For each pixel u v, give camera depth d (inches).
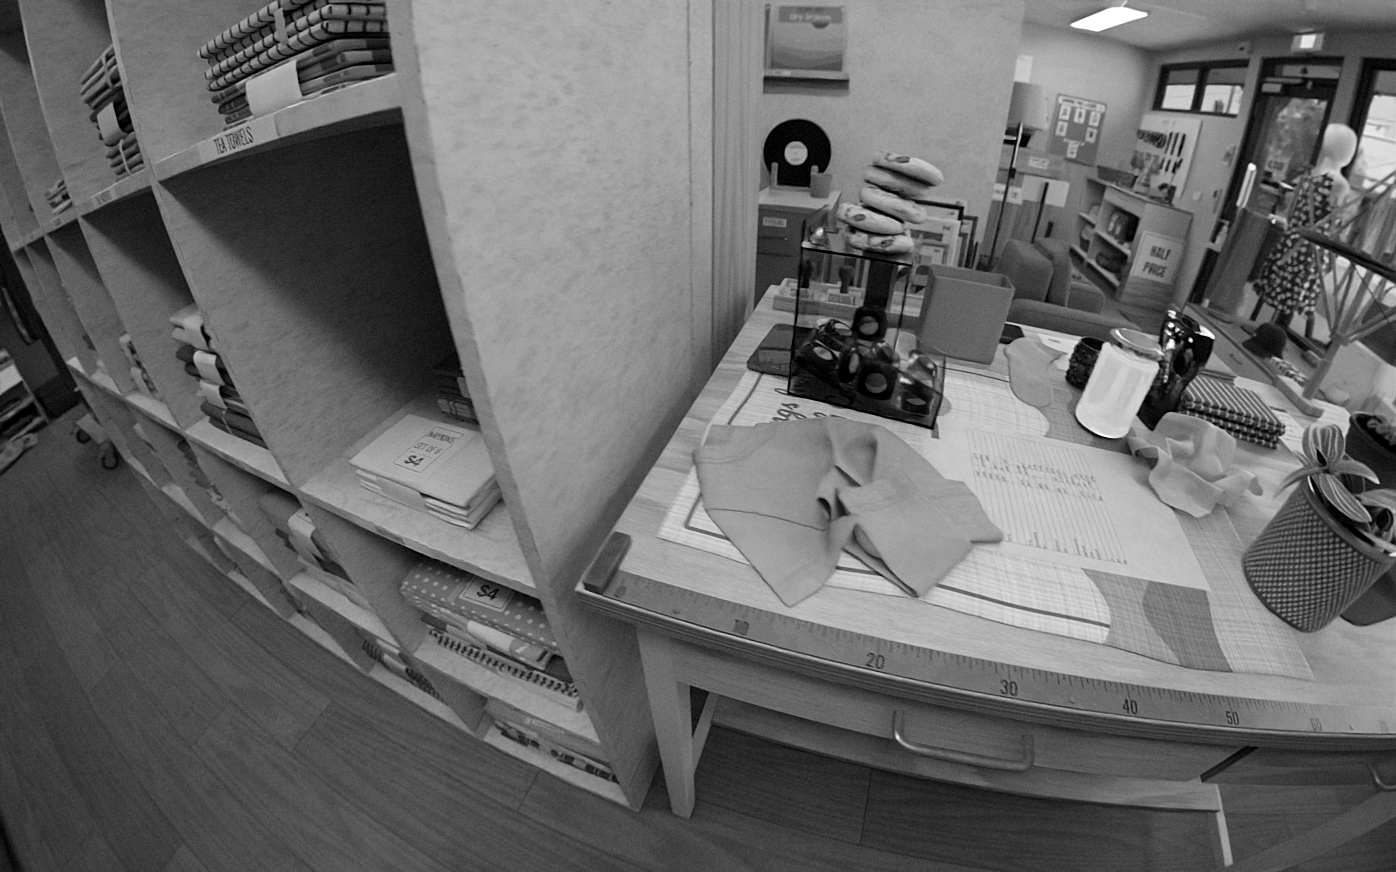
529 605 24.72
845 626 13.88
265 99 10.25
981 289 24.74
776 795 38.21
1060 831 32.45
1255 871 18.51
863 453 19.29
